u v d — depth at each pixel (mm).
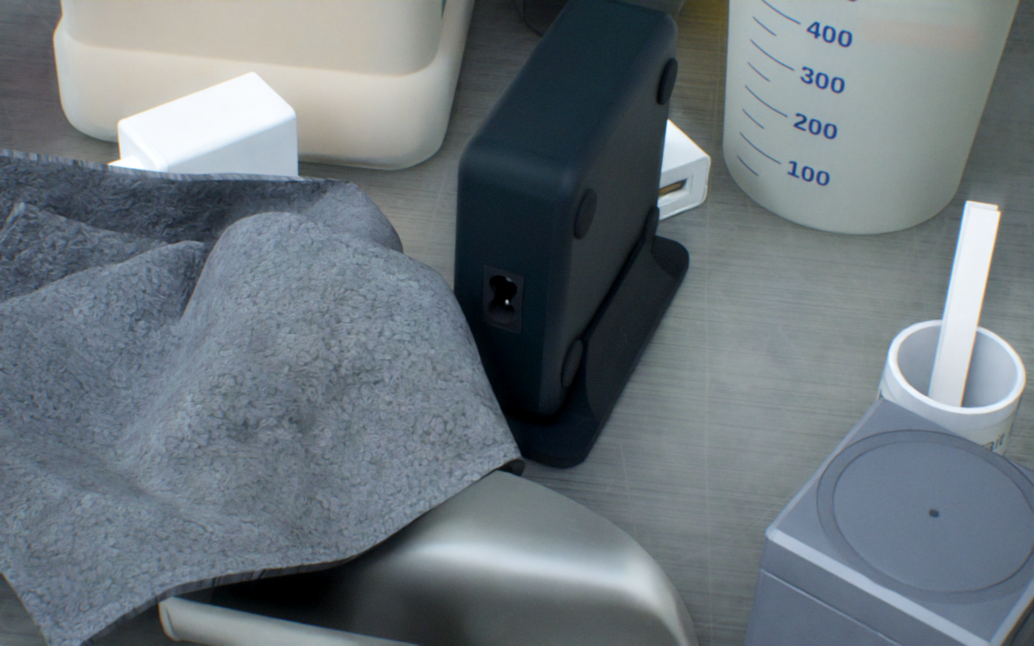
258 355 543
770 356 624
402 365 537
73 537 501
